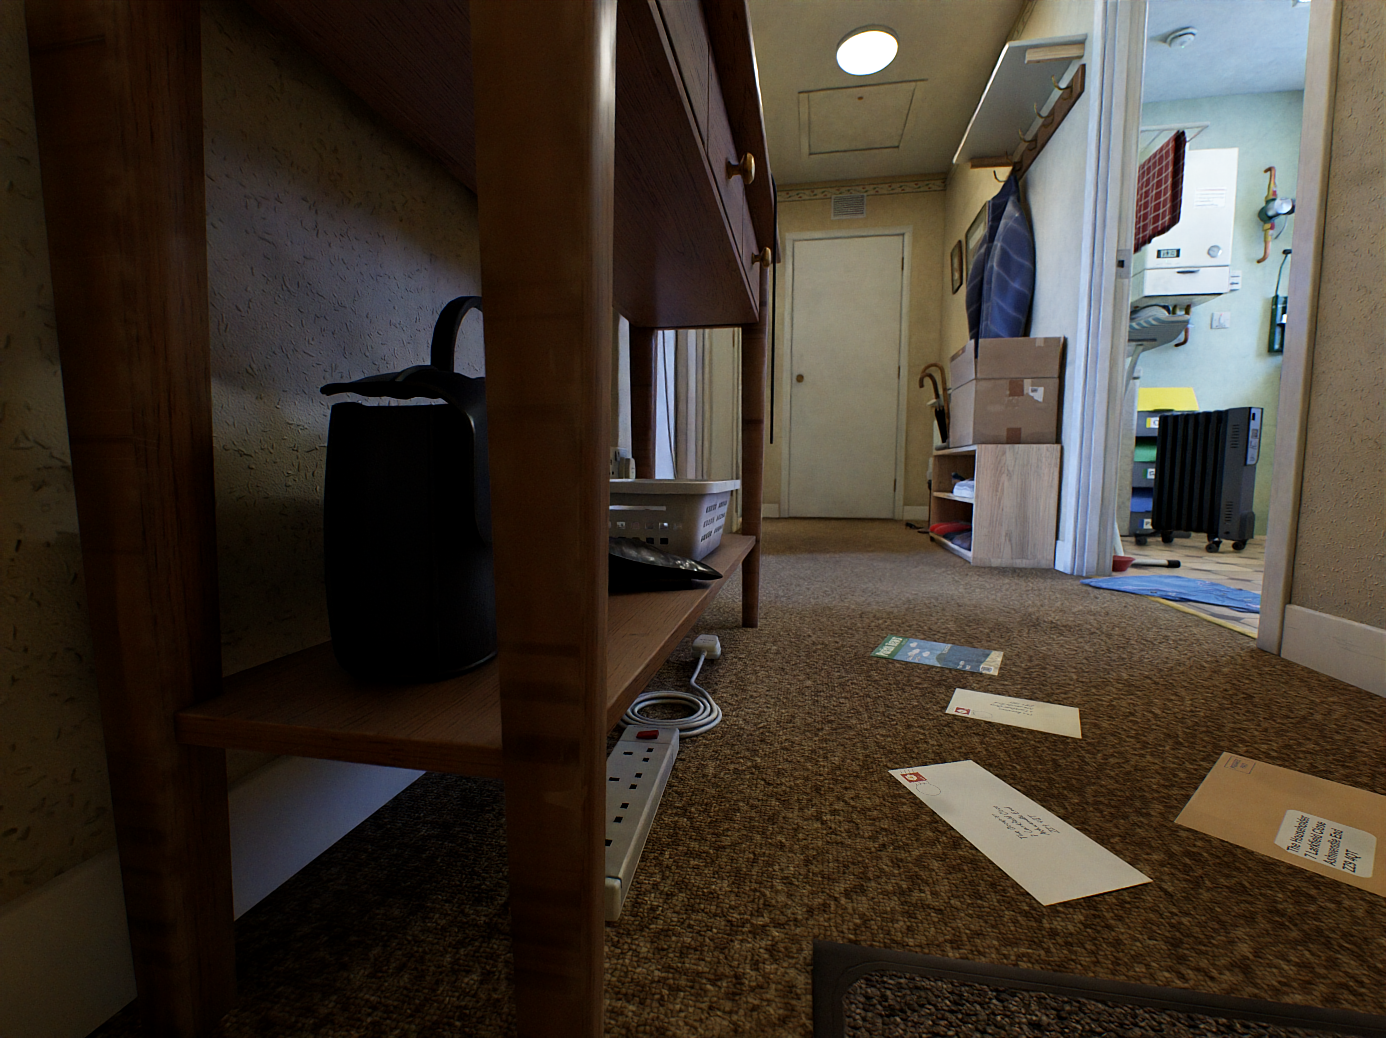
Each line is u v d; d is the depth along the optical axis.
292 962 0.404
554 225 0.252
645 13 0.398
